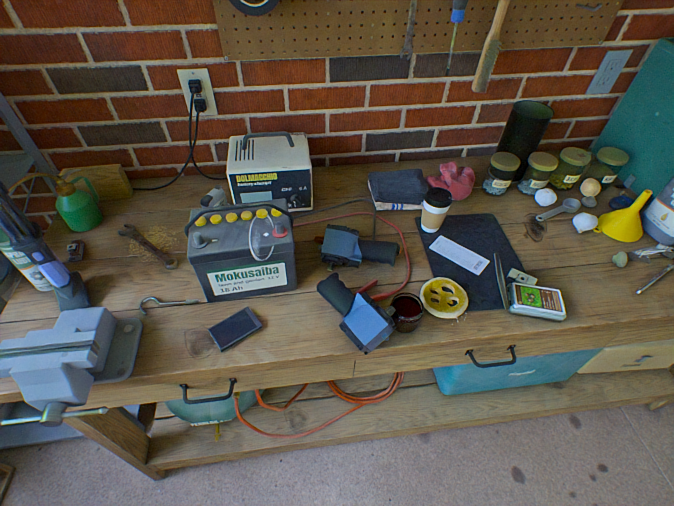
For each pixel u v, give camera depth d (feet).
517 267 2.856
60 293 2.503
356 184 3.543
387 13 2.749
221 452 4.016
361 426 4.207
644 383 4.582
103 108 3.051
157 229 3.108
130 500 4.276
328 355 2.371
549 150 3.965
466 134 3.683
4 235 2.285
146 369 2.292
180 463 4.065
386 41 2.889
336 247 2.720
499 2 2.682
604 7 2.919
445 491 4.363
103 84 2.918
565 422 4.896
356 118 3.405
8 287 2.983
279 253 2.381
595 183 3.336
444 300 2.593
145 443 3.981
